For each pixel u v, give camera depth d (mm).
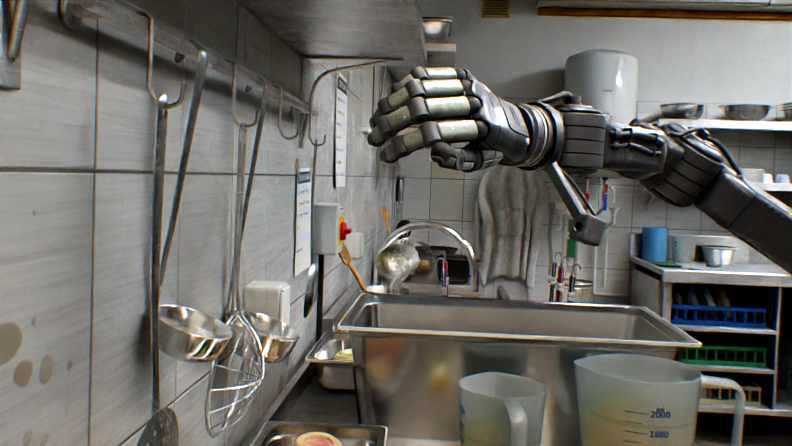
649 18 4381
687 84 4378
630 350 1089
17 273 505
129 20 570
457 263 3021
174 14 773
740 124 4038
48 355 549
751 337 4022
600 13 4365
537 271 4466
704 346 3798
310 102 1451
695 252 4360
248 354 948
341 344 1688
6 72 475
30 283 522
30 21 510
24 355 518
